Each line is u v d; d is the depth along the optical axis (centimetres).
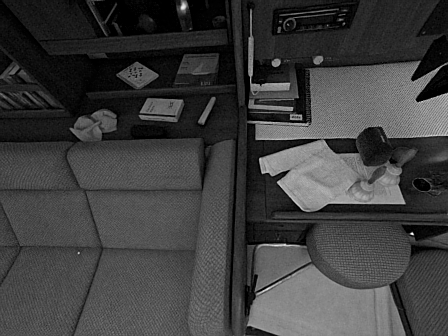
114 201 96.3
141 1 93.8
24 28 84.8
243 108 92.9
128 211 96.6
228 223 70.4
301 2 65.4
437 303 87.2
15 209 102.7
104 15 82.1
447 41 53.5
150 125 92.1
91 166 84.9
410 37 72.6
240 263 62.2
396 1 64.7
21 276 103.9
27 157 88.1
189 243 98.8
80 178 87.9
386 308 107.2
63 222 102.2
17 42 82.2
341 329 112.7
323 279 116.5
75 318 94.4
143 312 91.2
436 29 70.3
